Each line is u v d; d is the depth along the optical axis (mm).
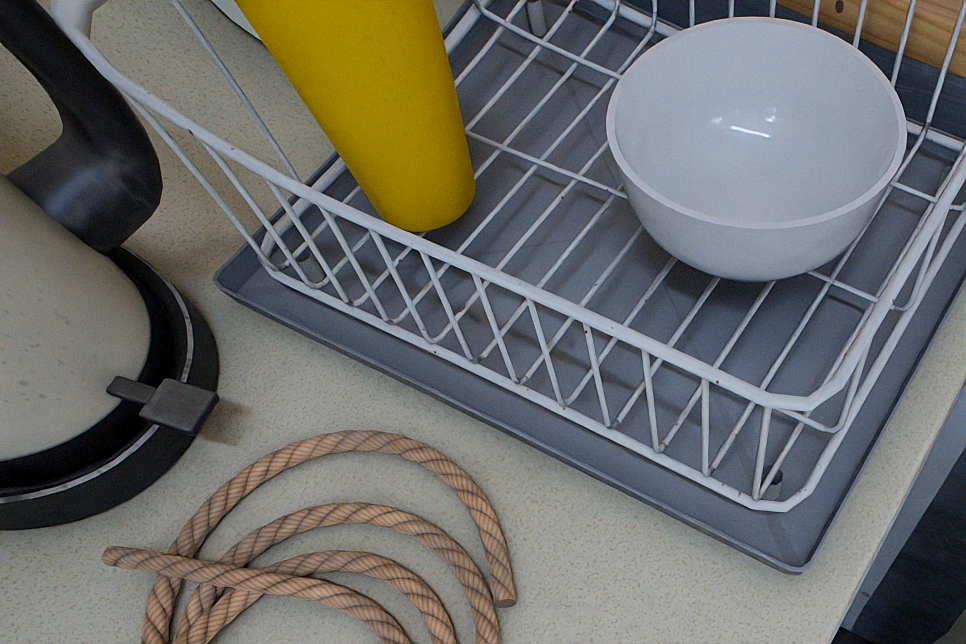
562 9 495
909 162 456
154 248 426
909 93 460
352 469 382
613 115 342
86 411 346
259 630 353
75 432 347
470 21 459
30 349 325
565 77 447
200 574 338
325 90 322
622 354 404
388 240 429
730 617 359
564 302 286
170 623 353
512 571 365
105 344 345
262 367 402
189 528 358
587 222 435
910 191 417
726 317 413
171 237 429
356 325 409
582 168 423
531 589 362
